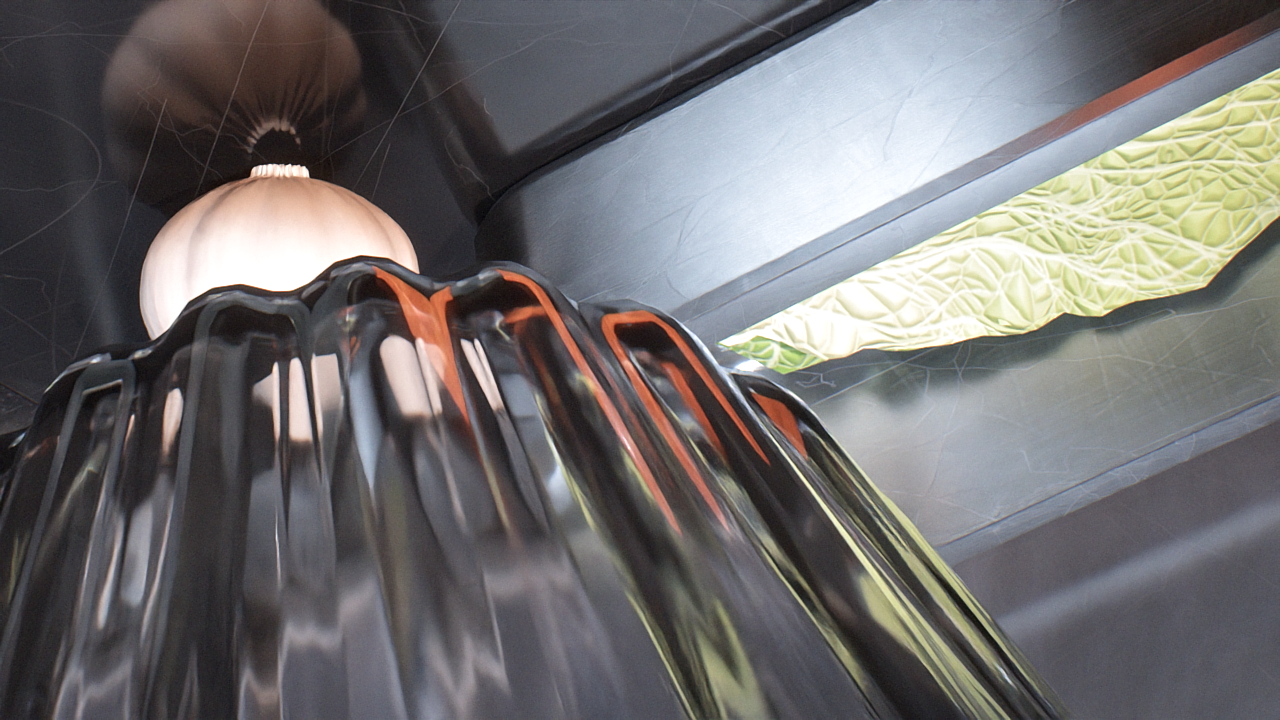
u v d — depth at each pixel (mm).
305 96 554
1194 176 617
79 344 607
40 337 601
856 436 664
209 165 565
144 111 545
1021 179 519
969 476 648
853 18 567
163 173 563
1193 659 639
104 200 566
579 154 587
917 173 537
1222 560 646
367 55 548
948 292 637
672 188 568
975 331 643
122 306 600
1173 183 617
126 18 520
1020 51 540
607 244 569
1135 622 650
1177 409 631
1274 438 653
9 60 522
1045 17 541
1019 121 531
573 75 571
